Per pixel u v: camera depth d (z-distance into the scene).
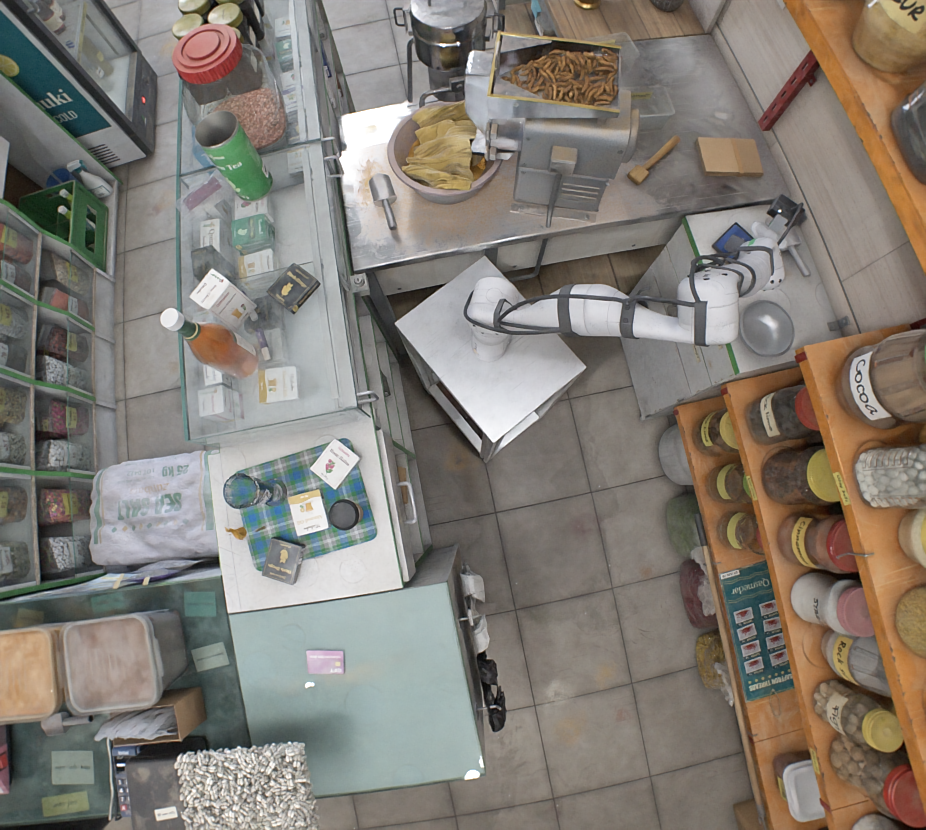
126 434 2.167
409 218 1.326
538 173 1.173
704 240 1.294
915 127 0.630
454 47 1.137
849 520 0.910
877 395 0.812
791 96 1.170
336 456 1.142
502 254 1.443
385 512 1.140
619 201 1.309
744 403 1.314
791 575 1.205
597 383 2.111
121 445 2.156
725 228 1.299
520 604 1.930
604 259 1.998
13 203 2.117
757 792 1.396
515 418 1.254
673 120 1.363
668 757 1.757
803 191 1.243
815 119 1.131
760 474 1.269
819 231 1.222
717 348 1.307
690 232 1.304
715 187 1.307
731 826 1.679
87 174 2.245
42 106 1.992
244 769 0.856
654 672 1.838
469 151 1.187
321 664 1.069
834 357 0.965
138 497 1.673
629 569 1.937
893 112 0.665
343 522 1.033
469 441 2.085
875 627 0.865
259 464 1.174
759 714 1.440
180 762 0.864
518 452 2.065
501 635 1.907
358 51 2.594
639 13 1.467
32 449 1.615
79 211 2.140
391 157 1.239
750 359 1.215
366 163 1.374
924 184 0.649
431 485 2.053
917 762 0.794
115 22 2.209
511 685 1.860
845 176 1.086
